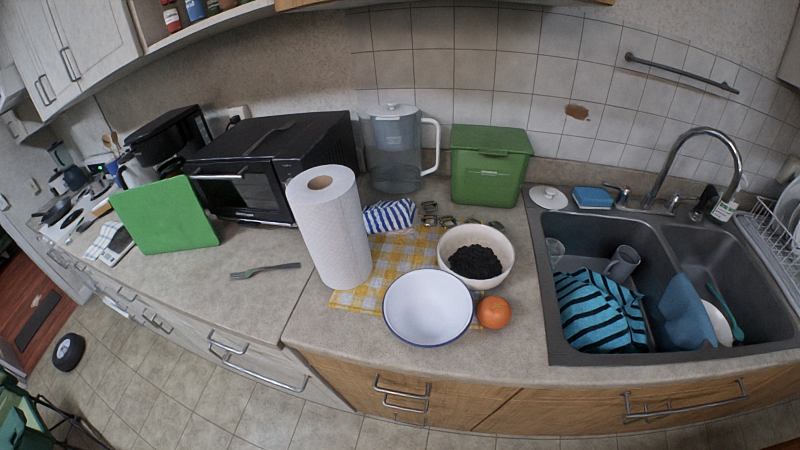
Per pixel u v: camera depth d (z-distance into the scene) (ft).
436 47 2.037
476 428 2.790
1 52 1.331
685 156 1.961
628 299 2.098
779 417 1.701
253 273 2.026
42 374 3.351
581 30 1.631
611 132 2.103
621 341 1.647
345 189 1.430
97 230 2.738
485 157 2.060
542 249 1.970
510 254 1.784
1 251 6.421
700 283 2.051
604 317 1.801
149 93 2.851
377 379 1.696
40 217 3.494
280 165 1.810
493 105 2.269
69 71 1.536
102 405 3.248
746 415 2.096
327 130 2.075
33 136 3.450
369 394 2.304
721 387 1.222
